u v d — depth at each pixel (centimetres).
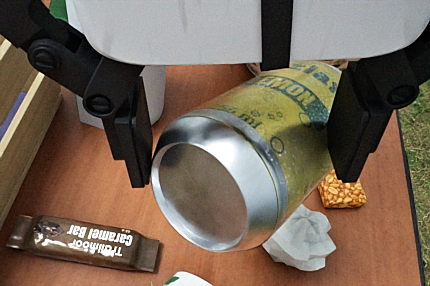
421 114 163.9
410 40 10.9
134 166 15.7
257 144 14.7
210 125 15.1
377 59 12.2
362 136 14.5
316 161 17.2
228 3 9.9
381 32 10.7
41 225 33.3
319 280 35.9
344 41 10.9
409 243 39.4
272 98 17.0
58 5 46.4
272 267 36.0
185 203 17.4
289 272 36.0
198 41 10.8
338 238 38.7
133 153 15.1
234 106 16.1
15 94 32.8
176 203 17.8
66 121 42.6
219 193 15.7
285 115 16.5
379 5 10.0
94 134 42.1
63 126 42.2
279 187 14.9
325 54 11.3
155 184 17.8
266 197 14.8
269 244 33.6
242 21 10.3
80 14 10.6
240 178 14.4
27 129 36.5
